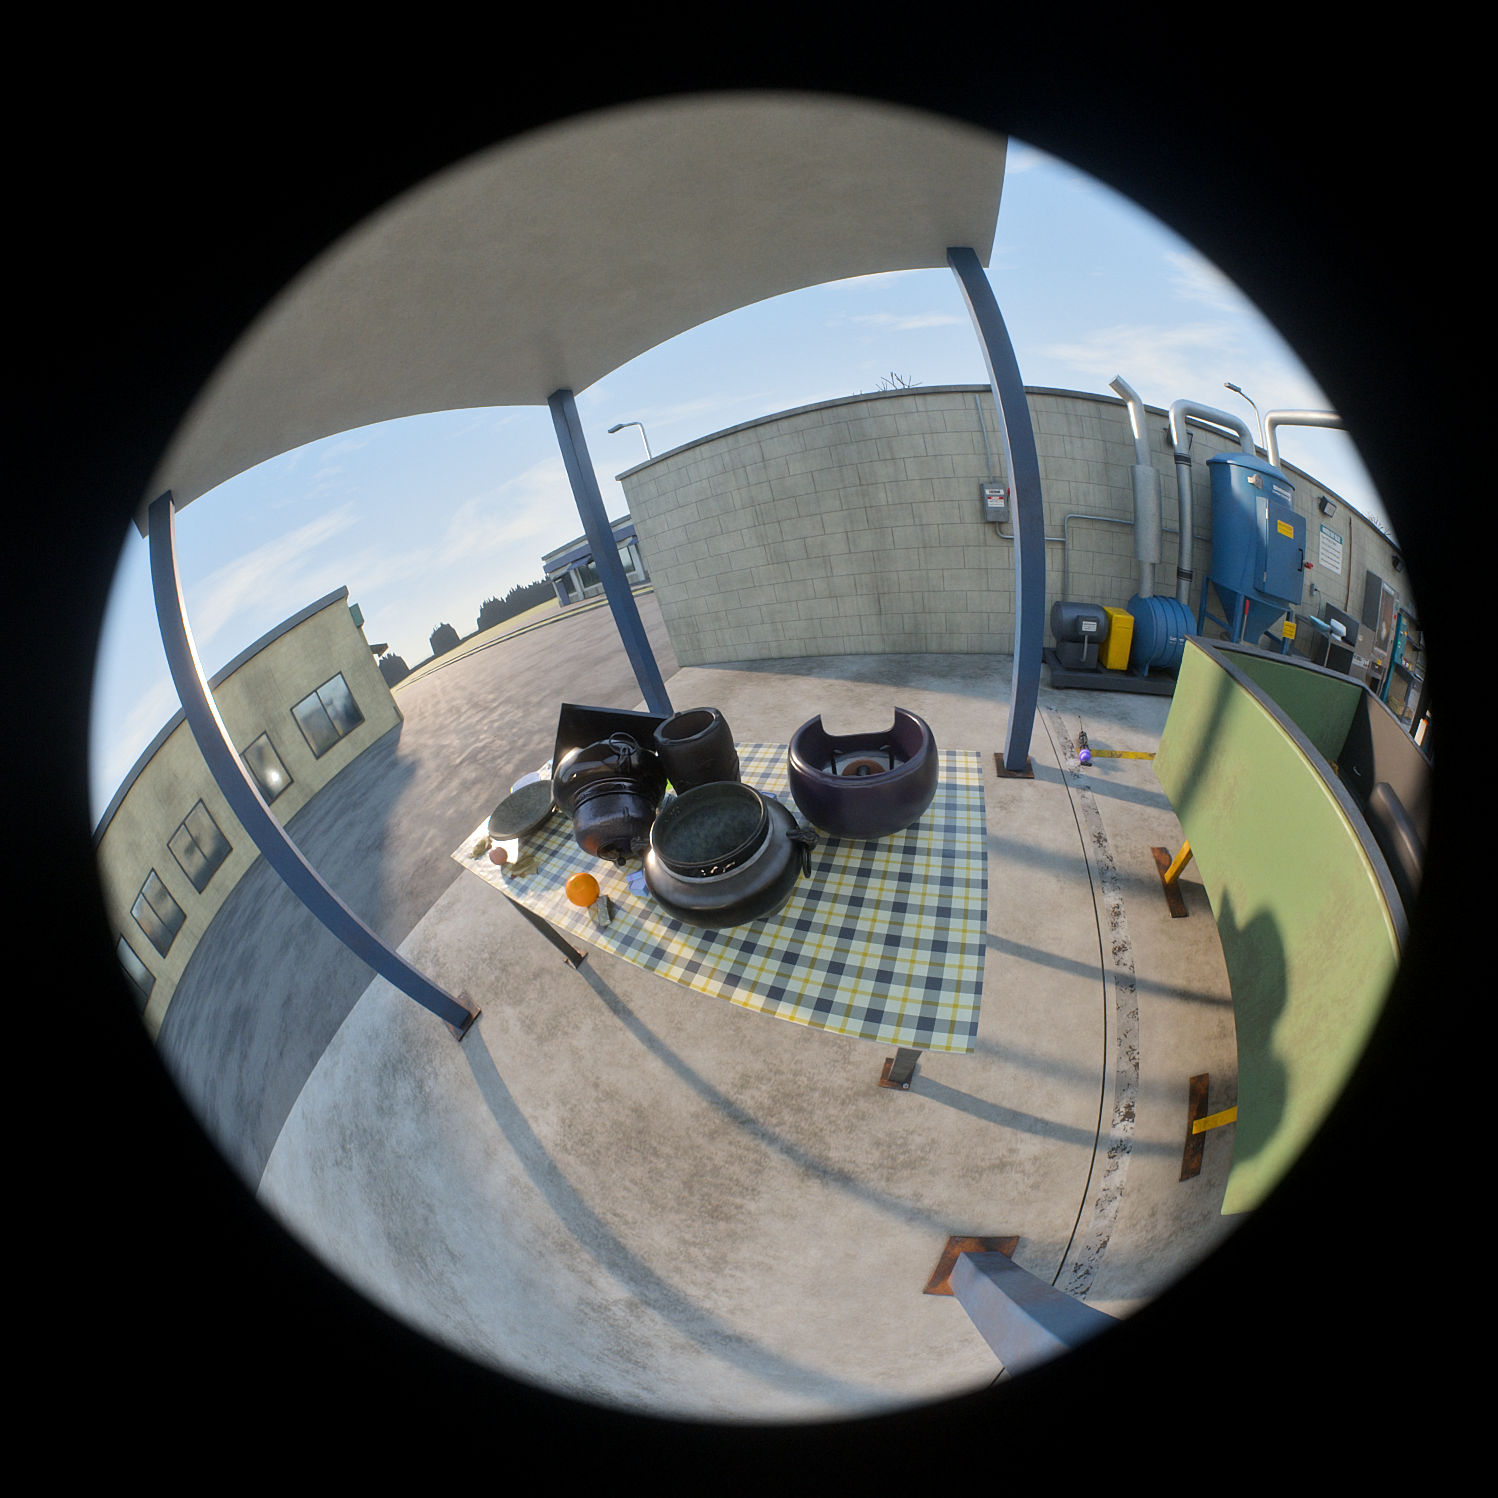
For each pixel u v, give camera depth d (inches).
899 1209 20.01
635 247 17.04
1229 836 20.94
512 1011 50.49
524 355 34.97
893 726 35.78
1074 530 84.10
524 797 47.48
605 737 34.15
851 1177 25.18
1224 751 23.13
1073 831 56.19
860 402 87.42
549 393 54.01
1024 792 67.85
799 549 128.83
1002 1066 31.27
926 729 29.47
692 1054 42.96
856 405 88.57
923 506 102.94
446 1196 17.00
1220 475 31.42
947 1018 17.91
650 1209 23.24
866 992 20.94
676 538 142.42
